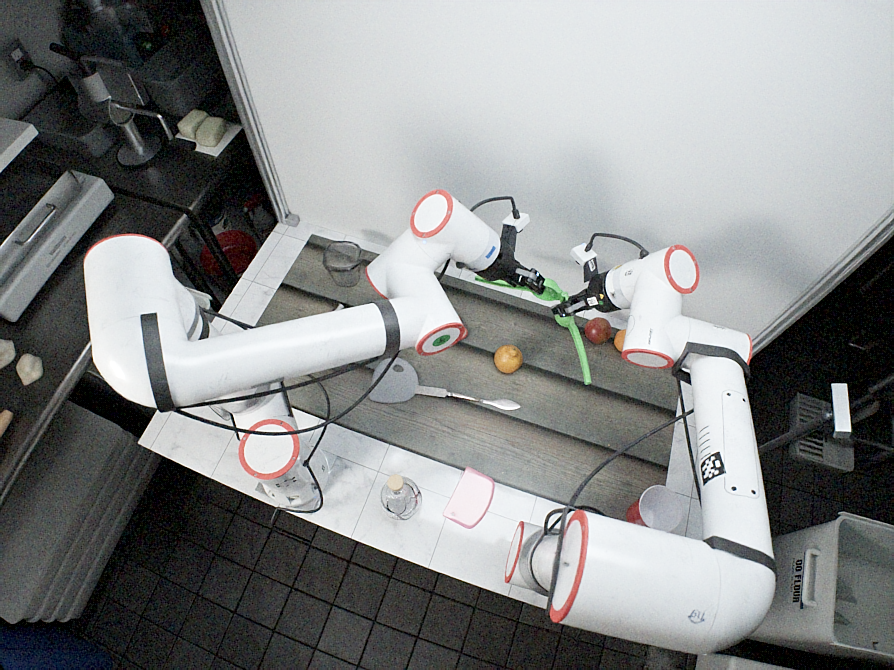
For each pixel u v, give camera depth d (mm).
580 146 910
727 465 557
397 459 1114
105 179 1337
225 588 1628
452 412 1174
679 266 741
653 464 1125
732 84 705
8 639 1136
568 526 530
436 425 1156
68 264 1185
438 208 722
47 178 1198
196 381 562
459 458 1120
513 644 1582
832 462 1911
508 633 1599
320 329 641
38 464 1354
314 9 840
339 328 652
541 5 712
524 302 1332
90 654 1377
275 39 922
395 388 1188
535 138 930
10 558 1211
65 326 1096
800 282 980
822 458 1866
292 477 917
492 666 1545
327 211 1360
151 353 539
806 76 646
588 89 806
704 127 784
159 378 539
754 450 573
